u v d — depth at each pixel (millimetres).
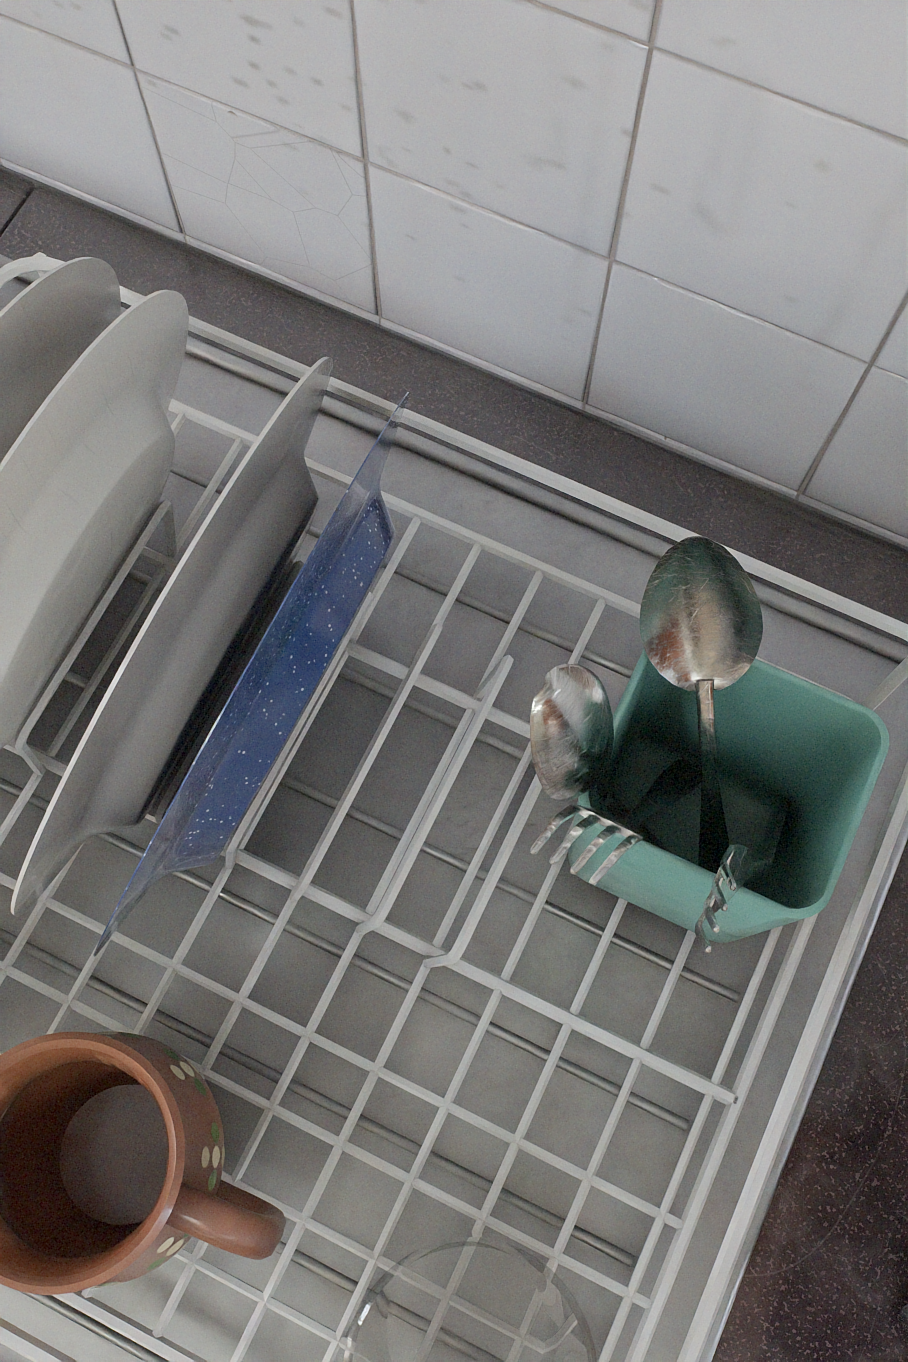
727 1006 539
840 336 502
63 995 517
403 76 485
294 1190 515
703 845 484
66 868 534
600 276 537
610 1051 533
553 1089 528
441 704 581
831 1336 502
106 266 466
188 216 642
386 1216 512
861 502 596
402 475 618
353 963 543
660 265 514
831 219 451
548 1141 521
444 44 461
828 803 463
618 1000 539
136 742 398
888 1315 505
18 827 562
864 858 559
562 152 482
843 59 392
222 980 542
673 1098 527
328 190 569
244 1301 502
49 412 380
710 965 544
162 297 437
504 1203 514
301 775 570
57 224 667
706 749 449
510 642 590
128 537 495
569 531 608
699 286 514
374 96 502
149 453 448
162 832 368
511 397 635
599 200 496
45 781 569
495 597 597
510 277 565
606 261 527
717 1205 514
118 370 419
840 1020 540
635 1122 524
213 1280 505
